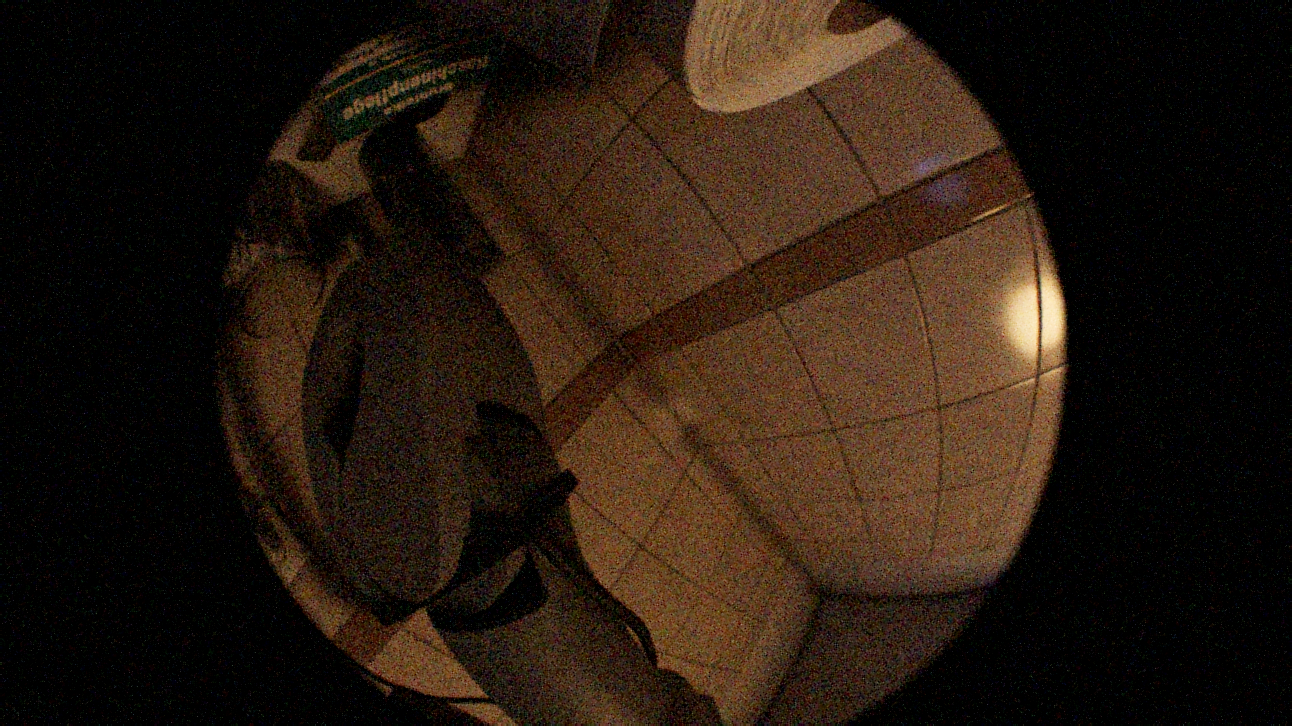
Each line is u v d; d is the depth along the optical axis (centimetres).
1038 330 10.1
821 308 26.4
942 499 27.2
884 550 41.9
